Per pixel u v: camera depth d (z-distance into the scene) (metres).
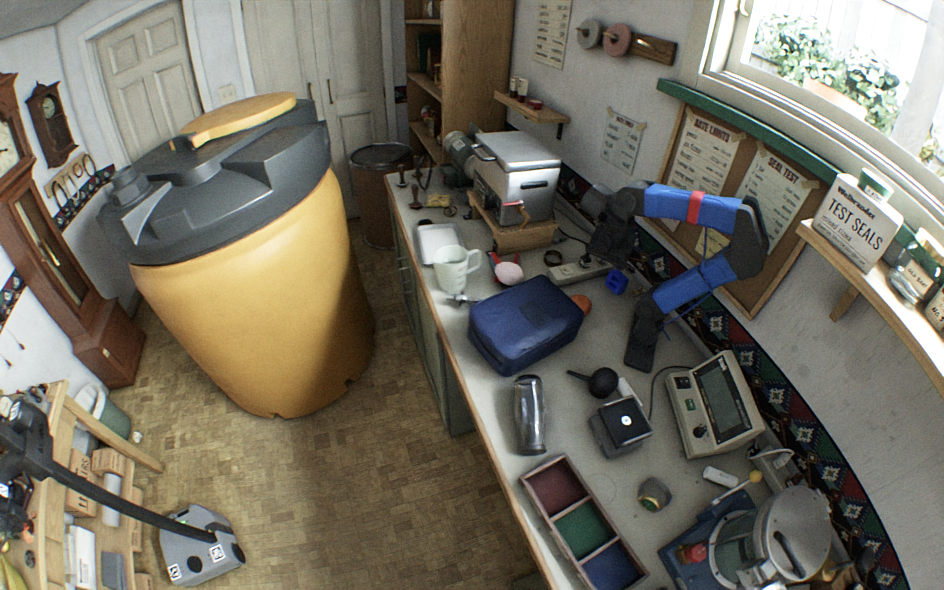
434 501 1.257
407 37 1.727
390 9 1.669
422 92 2.023
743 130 0.496
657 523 0.494
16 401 0.270
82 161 1.197
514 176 0.836
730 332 0.685
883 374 0.332
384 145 2.191
